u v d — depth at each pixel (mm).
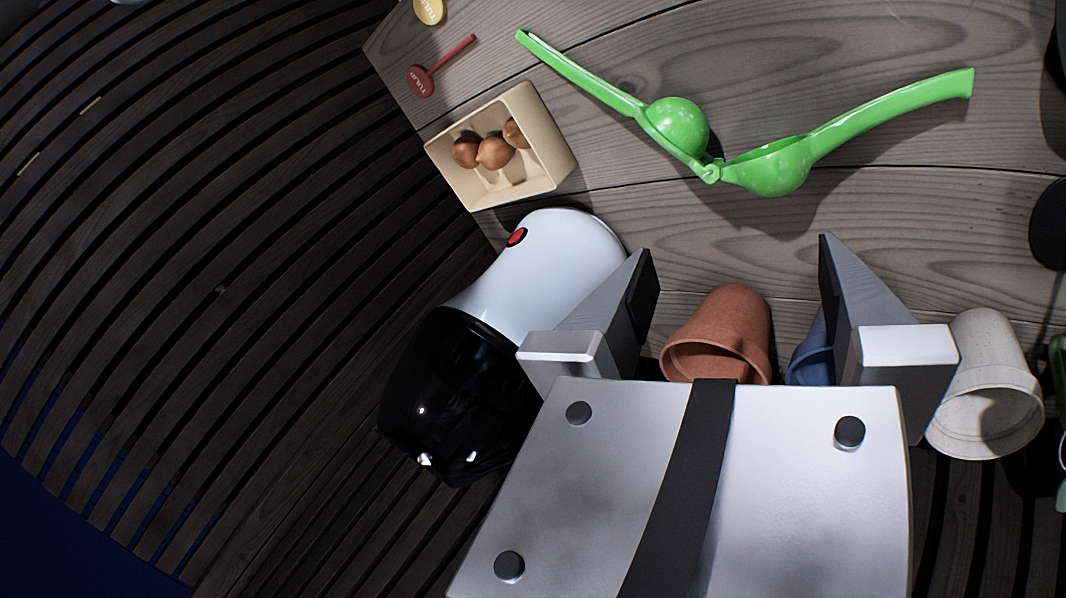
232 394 646
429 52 347
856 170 204
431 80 374
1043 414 107
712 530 54
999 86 91
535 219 401
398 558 535
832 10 141
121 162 438
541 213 401
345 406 805
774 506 52
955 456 188
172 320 553
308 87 679
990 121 109
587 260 374
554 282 357
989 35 77
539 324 333
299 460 731
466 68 341
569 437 83
